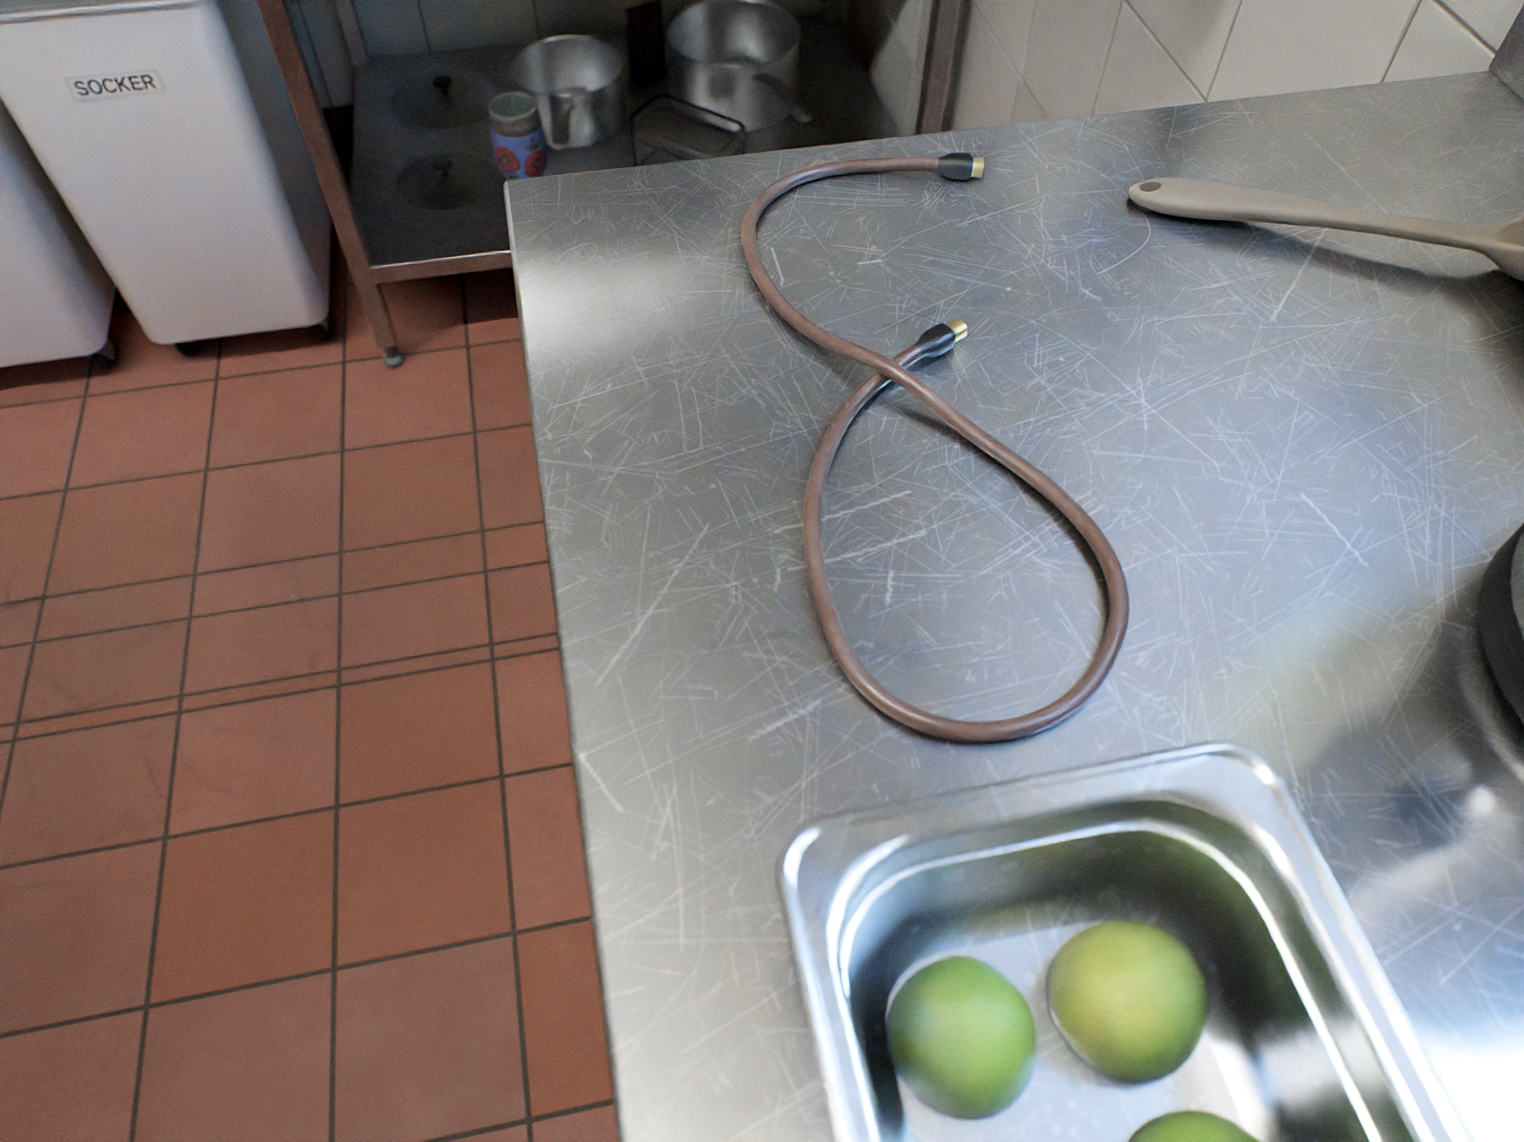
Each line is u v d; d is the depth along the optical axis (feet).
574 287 1.914
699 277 1.934
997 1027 1.104
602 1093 3.882
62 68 4.550
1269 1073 1.143
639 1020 1.202
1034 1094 1.157
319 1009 4.037
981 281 1.937
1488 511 1.642
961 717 1.427
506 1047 3.968
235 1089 3.875
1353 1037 1.028
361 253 5.411
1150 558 1.582
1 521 5.350
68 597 5.093
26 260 5.186
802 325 1.825
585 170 5.988
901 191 2.088
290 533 5.328
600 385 1.774
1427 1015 1.215
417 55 6.652
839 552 1.582
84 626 5.001
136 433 5.699
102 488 5.479
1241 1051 1.174
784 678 1.458
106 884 4.301
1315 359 1.830
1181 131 2.217
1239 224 2.041
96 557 5.229
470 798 4.531
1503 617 1.422
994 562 1.575
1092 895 1.267
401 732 4.705
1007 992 1.137
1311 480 1.673
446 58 6.637
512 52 6.685
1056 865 1.218
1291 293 1.928
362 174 5.943
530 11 6.687
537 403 1.749
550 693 4.826
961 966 1.154
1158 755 1.160
